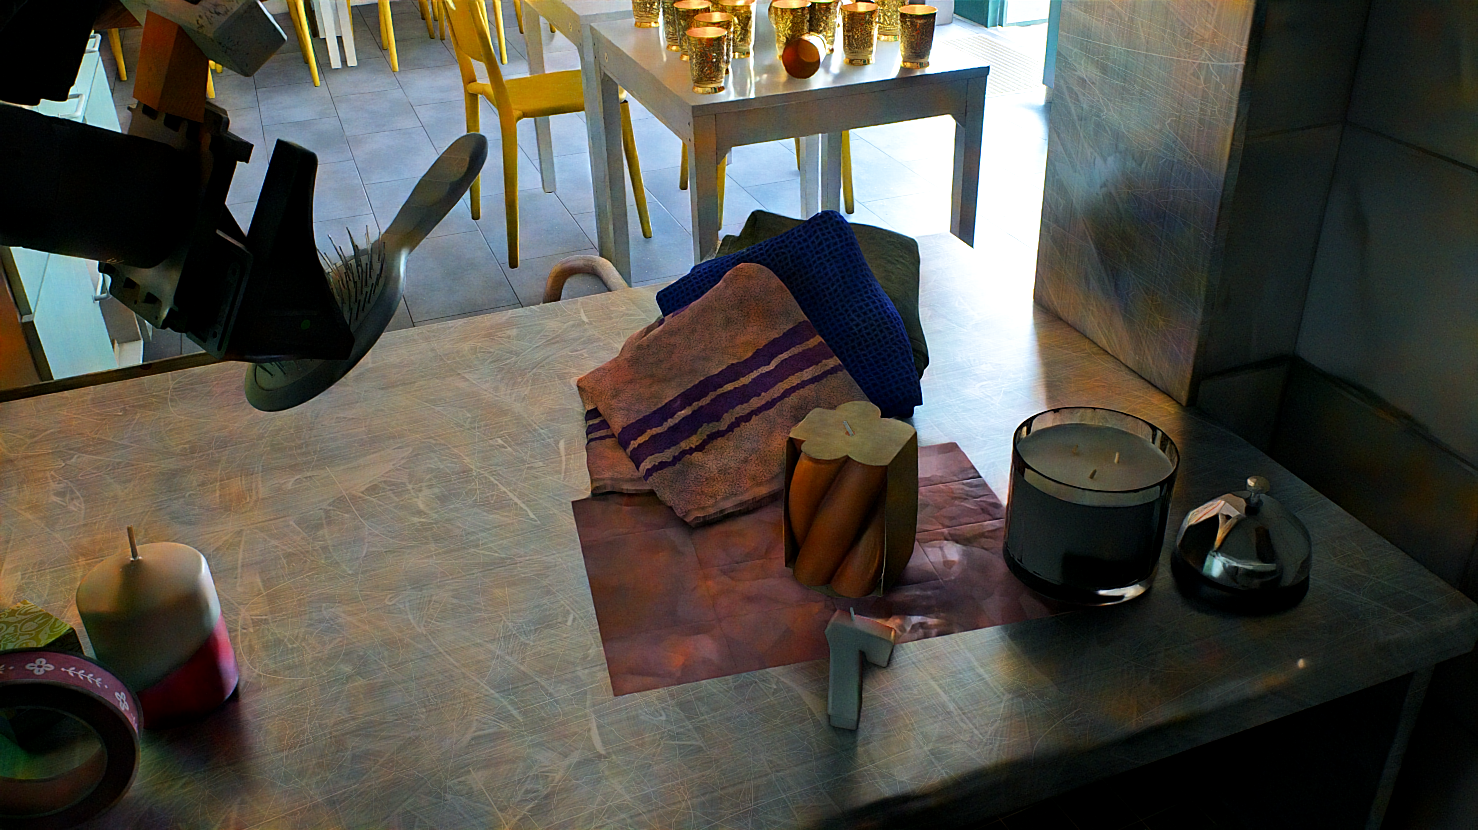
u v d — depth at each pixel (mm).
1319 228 974
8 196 486
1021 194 4149
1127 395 1016
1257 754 989
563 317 1170
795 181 4313
